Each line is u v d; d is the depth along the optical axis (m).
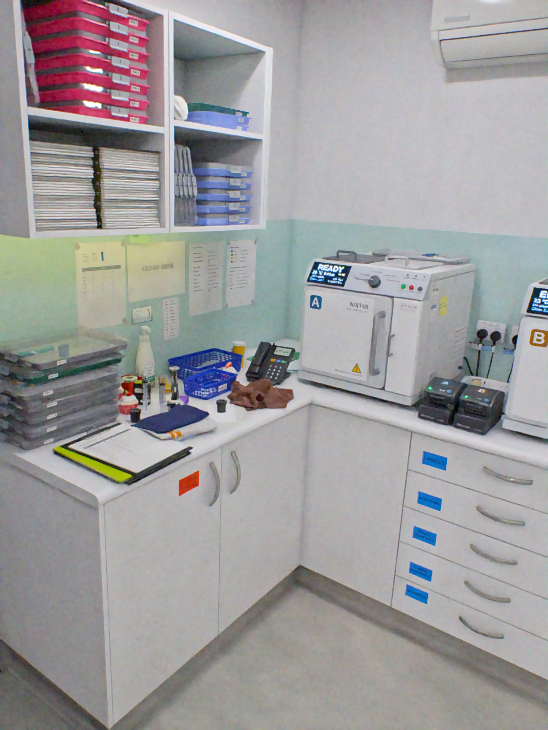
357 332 2.126
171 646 1.834
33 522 1.681
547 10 1.921
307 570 2.515
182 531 1.763
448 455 1.953
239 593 2.102
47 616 1.749
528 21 1.964
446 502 1.993
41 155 1.422
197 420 1.841
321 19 2.605
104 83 1.493
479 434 1.915
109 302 2.085
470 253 2.428
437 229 2.494
